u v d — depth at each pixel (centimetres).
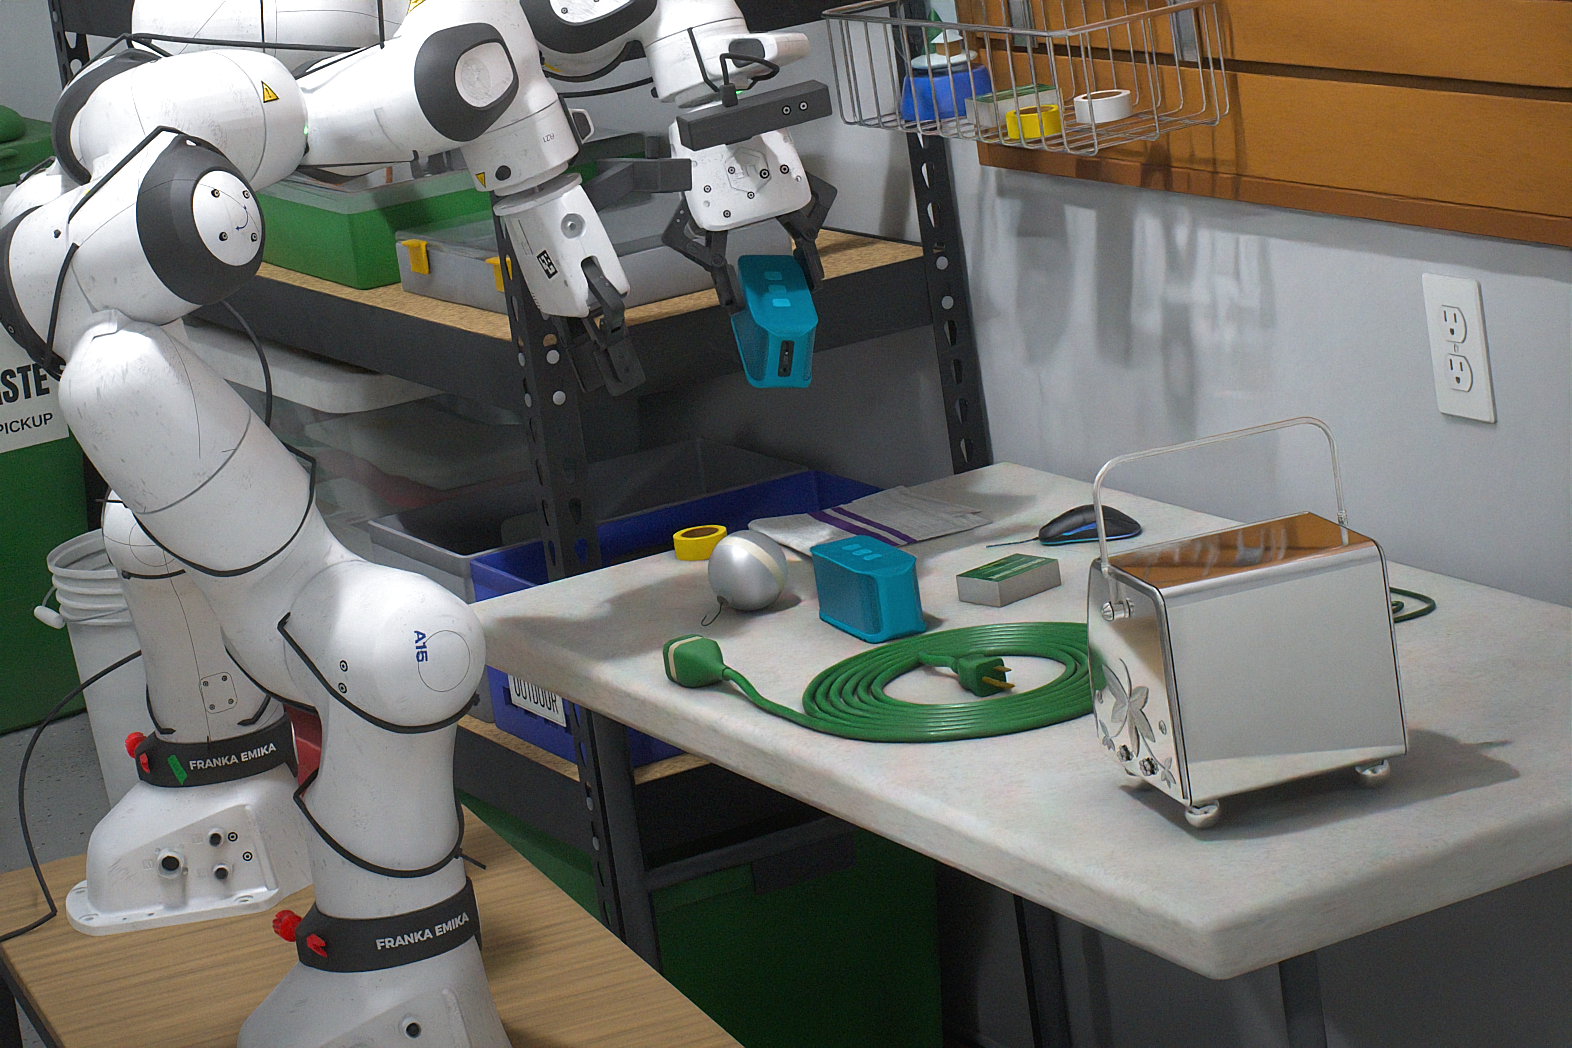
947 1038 427.2
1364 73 334.8
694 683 331.8
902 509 378.2
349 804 300.3
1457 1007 348.6
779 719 320.8
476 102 326.1
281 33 348.3
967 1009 427.5
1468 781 282.8
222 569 295.0
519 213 336.5
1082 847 281.1
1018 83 380.2
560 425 492.0
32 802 594.2
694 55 349.7
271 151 306.4
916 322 396.3
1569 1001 334.4
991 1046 423.1
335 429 472.2
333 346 423.8
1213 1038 384.9
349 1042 300.2
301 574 303.2
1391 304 338.2
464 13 330.4
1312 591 279.3
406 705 293.9
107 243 291.3
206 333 474.6
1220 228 358.5
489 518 438.3
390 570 299.9
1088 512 359.4
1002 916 417.0
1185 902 267.8
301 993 302.8
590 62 355.0
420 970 302.0
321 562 304.1
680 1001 316.2
